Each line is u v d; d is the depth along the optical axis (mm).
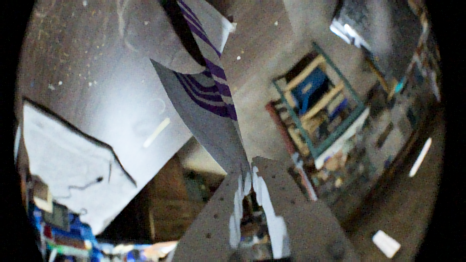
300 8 1136
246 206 2997
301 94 1480
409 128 2792
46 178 220
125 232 1201
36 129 145
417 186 1382
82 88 186
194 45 240
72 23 121
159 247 995
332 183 4080
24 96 98
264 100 1782
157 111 294
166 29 204
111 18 154
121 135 289
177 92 183
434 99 1684
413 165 2173
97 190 361
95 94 207
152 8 175
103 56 179
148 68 230
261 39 281
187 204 1393
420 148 2204
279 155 3232
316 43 1486
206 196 2178
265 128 2213
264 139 2428
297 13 1163
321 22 1310
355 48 1843
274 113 1778
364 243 2054
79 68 165
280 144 2848
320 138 2727
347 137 1202
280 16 260
